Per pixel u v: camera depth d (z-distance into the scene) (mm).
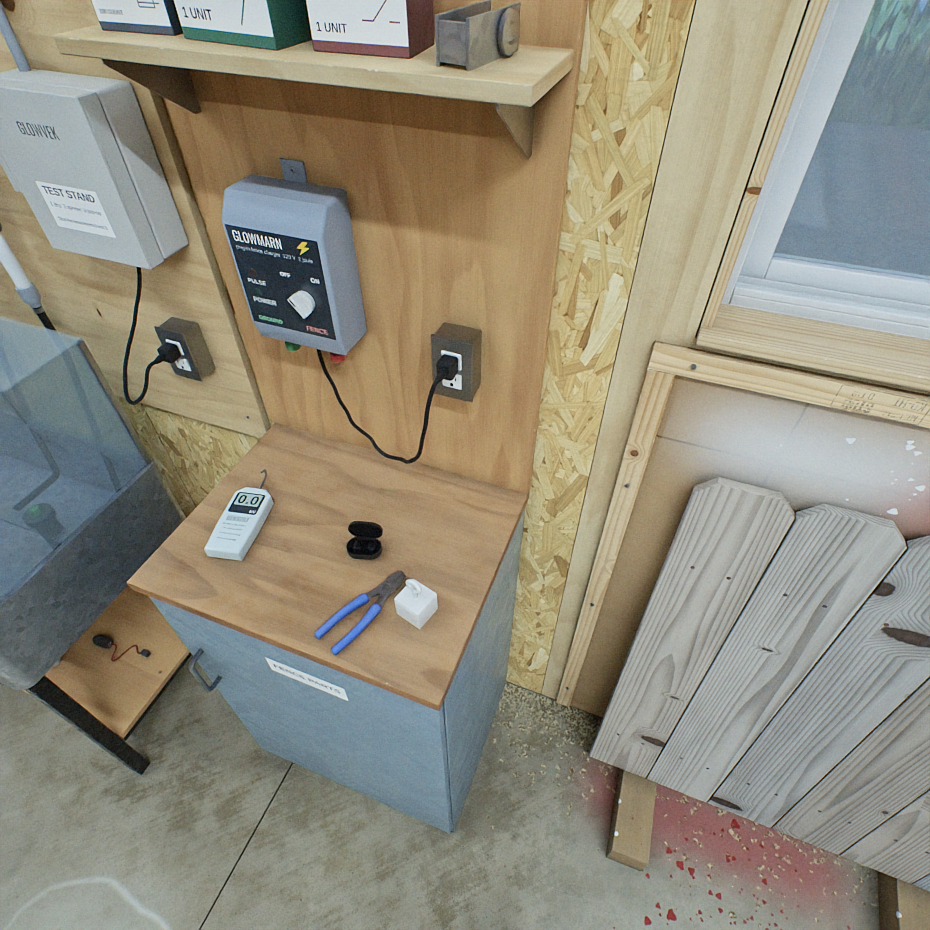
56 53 850
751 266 829
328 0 574
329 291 857
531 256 794
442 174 762
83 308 1248
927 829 1230
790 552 937
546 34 618
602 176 709
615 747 1490
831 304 783
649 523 1080
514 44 587
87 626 1287
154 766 1636
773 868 1469
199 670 1829
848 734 1144
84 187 873
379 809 1560
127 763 1550
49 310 1299
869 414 773
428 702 855
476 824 1535
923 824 1225
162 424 1498
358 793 1587
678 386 861
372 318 973
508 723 1712
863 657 1013
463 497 1127
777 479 909
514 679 1763
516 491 1138
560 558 1265
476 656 1092
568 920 1397
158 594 979
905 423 774
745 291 812
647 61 617
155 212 924
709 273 741
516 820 1541
